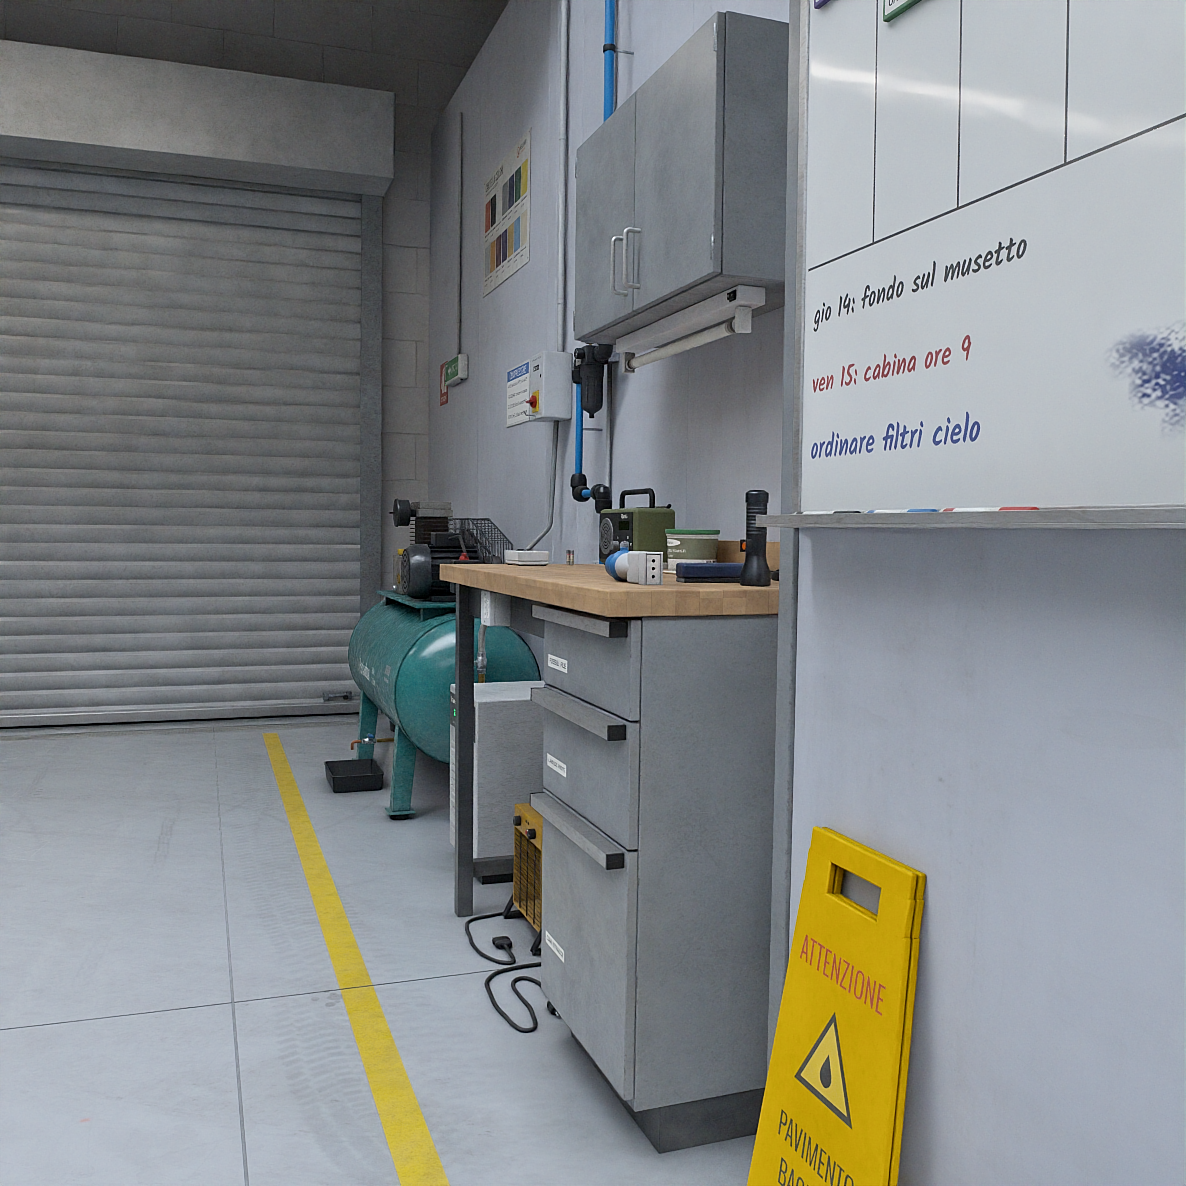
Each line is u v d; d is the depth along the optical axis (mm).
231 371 5437
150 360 5317
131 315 5262
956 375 1179
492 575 2238
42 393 5161
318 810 3772
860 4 1341
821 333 1436
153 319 5299
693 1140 1722
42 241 5122
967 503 1164
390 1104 1840
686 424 2762
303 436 5580
